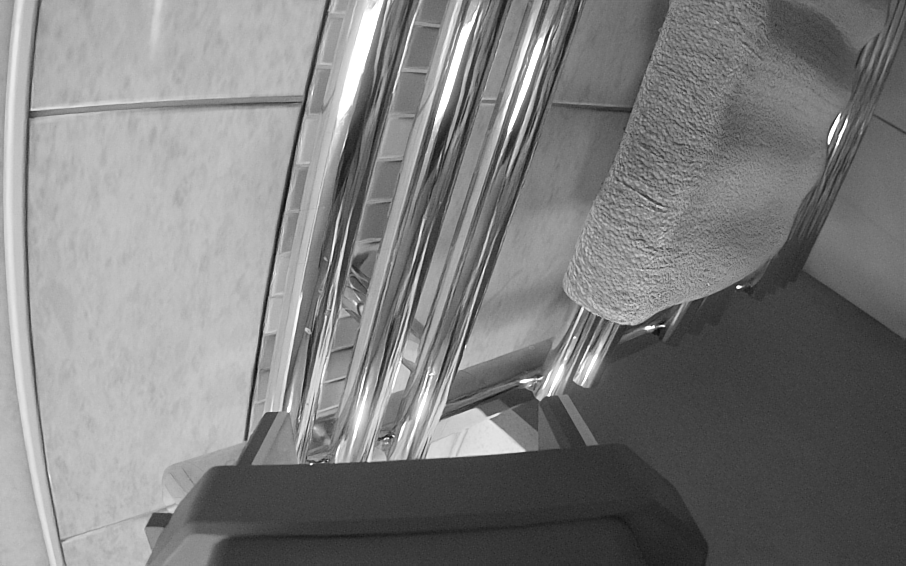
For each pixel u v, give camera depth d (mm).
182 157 283
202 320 340
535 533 125
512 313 548
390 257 275
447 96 241
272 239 344
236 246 330
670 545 131
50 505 325
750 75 359
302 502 134
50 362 286
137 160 268
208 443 391
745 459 622
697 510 543
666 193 372
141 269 298
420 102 250
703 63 333
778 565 502
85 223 266
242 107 290
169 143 275
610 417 627
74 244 267
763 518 551
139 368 327
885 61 629
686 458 601
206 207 306
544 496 133
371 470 145
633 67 475
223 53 268
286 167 325
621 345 532
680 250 415
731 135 392
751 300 964
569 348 433
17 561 340
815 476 625
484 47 234
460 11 227
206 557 128
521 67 265
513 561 118
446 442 595
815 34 403
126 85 246
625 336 535
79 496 339
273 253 352
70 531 347
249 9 264
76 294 280
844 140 648
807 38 390
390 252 274
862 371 872
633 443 602
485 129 408
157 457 368
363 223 382
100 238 275
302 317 253
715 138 365
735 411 692
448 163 255
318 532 127
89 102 239
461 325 323
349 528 127
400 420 357
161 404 350
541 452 149
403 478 142
